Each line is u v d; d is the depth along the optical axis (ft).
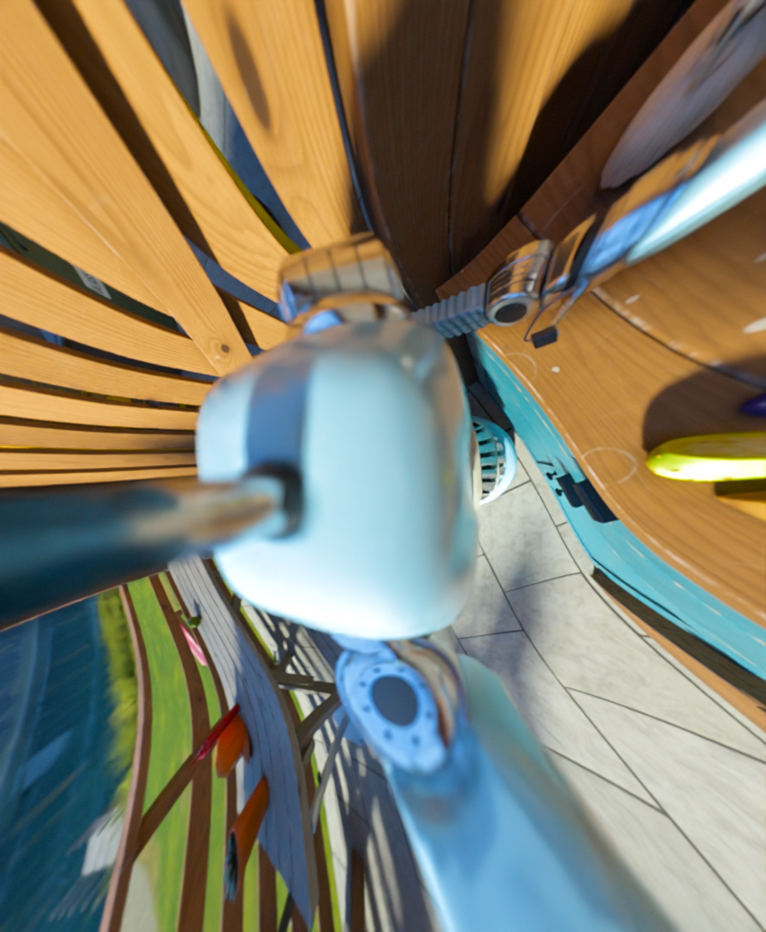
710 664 1.948
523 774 0.399
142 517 0.174
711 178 0.639
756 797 2.951
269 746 3.882
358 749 6.009
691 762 3.069
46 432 1.427
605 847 0.418
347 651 0.543
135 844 4.690
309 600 0.374
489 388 3.036
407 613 0.346
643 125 0.863
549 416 1.127
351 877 6.106
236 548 0.429
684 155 0.664
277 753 3.743
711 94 0.830
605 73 1.163
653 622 2.231
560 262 0.773
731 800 3.026
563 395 1.027
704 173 0.649
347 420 0.324
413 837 0.424
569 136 1.239
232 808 5.492
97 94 0.714
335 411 0.326
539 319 1.035
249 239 0.940
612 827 3.544
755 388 0.814
